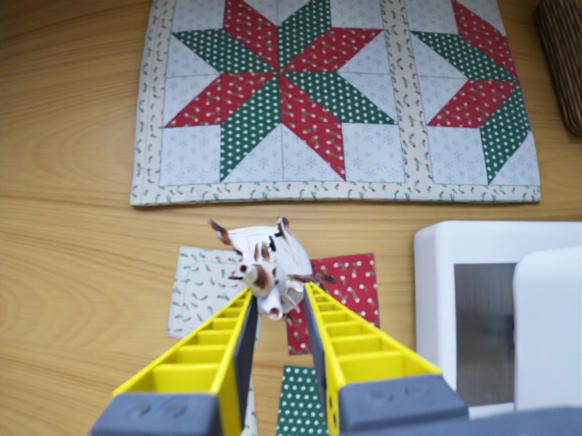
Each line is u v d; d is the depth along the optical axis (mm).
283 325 307
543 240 246
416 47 351
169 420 57
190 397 65
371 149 329
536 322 147
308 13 359
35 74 358
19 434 284
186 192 319
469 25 358
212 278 314
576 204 328
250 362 118
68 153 339
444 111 336
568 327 126
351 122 334
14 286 313
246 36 353
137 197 317
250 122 334
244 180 321
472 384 226
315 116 335
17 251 319
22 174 335
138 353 302
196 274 315
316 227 324
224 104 337
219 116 335
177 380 79
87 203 329
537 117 347
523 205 328
